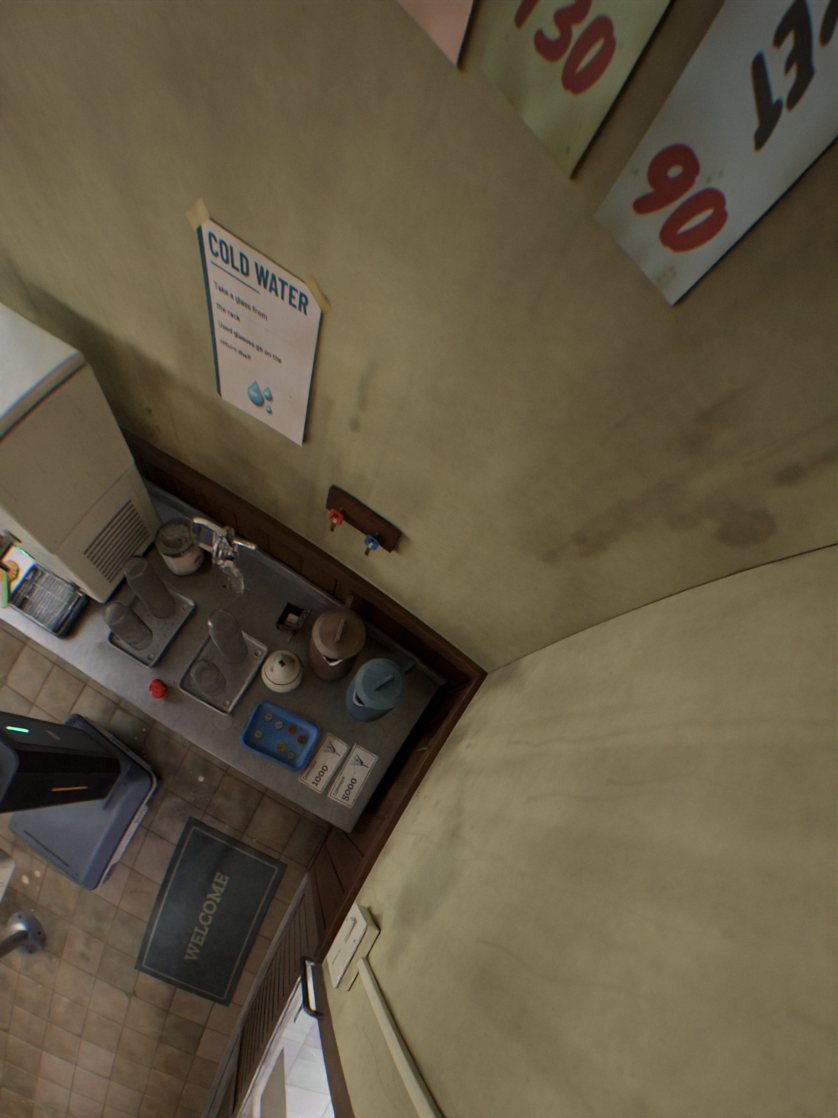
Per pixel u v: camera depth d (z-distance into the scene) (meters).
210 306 0.176
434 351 0.223
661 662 0.380
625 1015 0.229
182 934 1.437
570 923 0.310
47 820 0.920
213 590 0.731
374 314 0.190
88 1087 1.198
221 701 0.794
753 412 0.176
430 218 0.105
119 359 0.235
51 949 1.112
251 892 1.577
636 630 0.454
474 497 0.415
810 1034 0.141
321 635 0.710
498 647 0.763
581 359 0.196
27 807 0.586
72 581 0.488
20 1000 1.022
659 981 0.224
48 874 1.092
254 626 0.802
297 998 0.972
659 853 0.273
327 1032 0.605
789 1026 0.151
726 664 0.301
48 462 0.246
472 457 0.352
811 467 0.190
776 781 0.219
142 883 1.330
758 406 0.170
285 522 0.603
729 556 0.327
